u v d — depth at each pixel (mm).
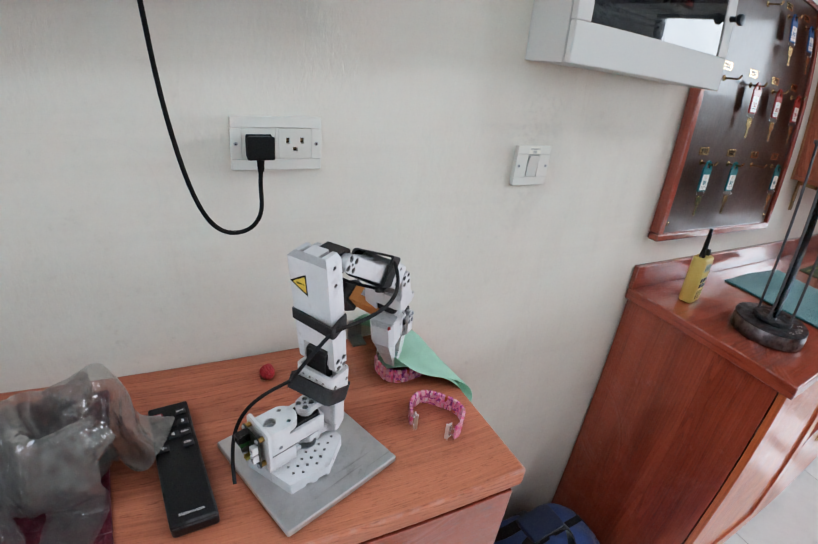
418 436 568
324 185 631
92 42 448
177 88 505
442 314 832
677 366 943
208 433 540
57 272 530
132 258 564
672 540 963
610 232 934
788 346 801
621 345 1085
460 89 655
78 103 467
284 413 474
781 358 787
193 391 606
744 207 1106
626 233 959
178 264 593
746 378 799
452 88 649
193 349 654
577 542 1048
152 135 515
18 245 497
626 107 806
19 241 496
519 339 957
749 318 862
